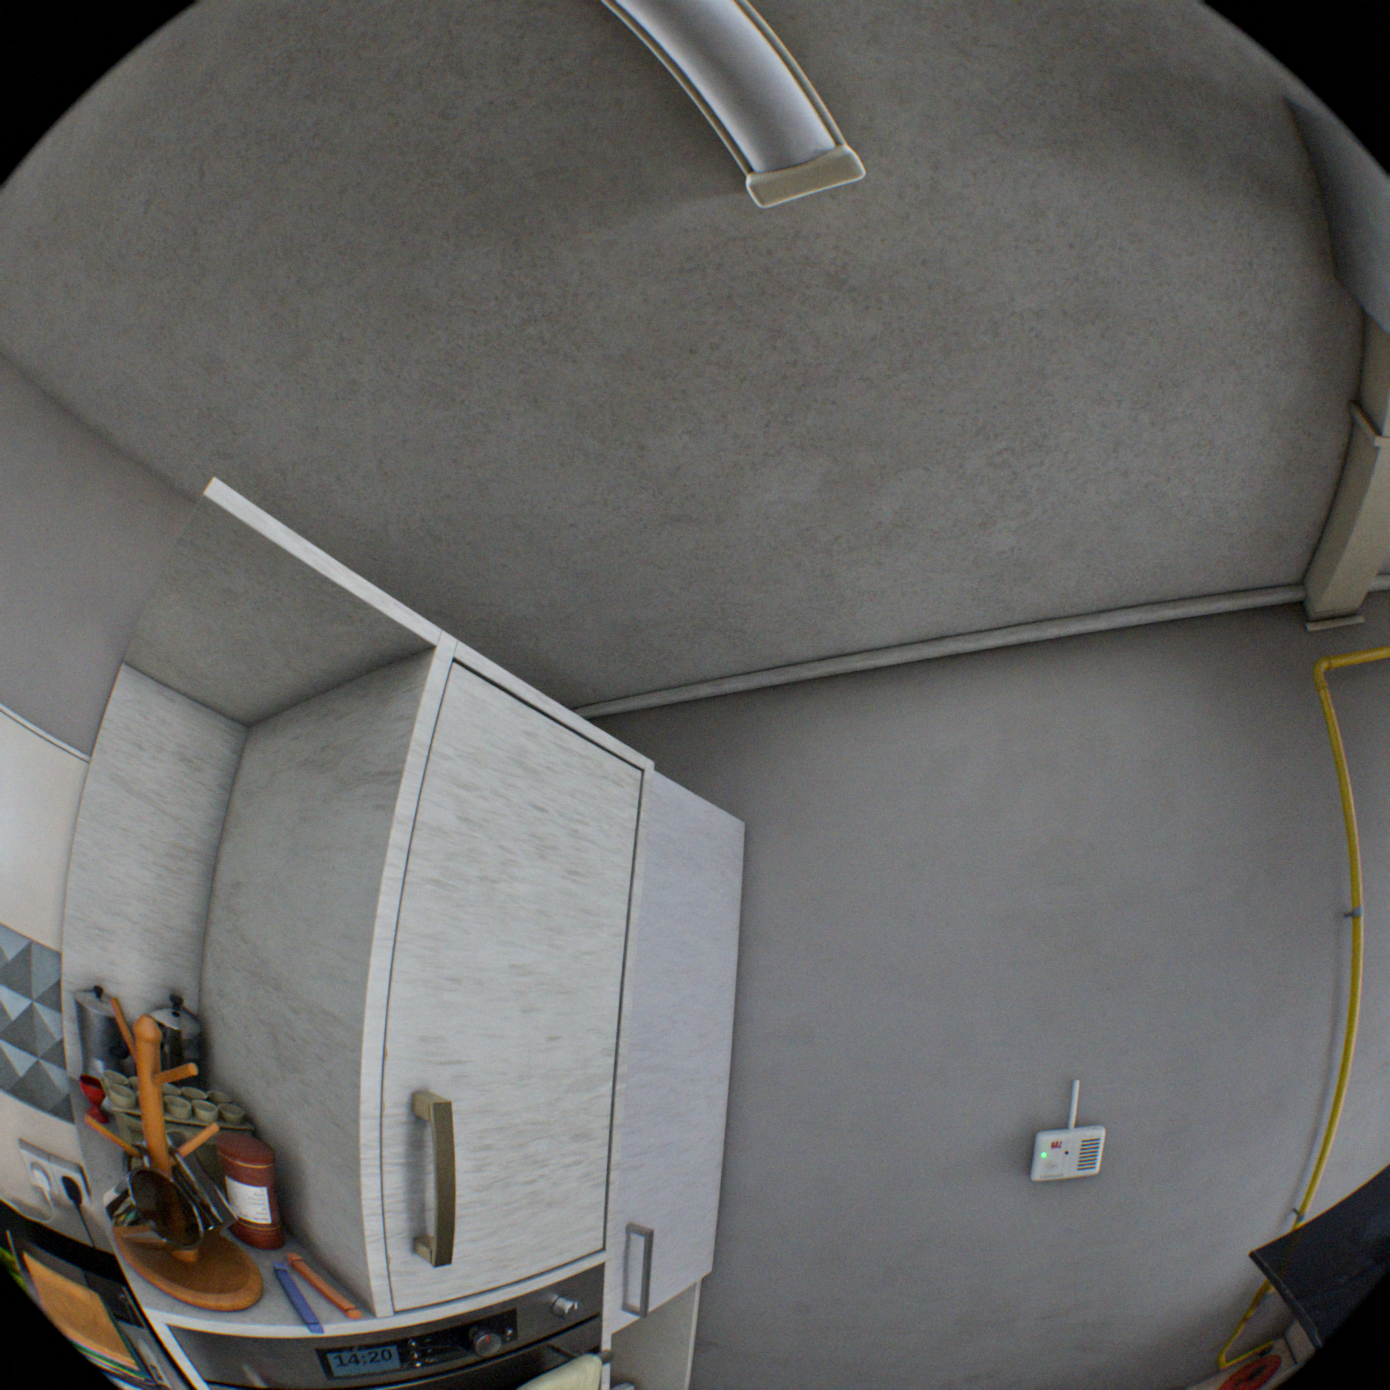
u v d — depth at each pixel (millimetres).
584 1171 543
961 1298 524
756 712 1165
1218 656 730
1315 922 484
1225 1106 461
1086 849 764
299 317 442
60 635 474
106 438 502
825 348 518
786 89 226
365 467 686
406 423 621
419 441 651
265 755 682
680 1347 642
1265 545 598
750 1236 743
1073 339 434
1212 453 496
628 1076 670
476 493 747
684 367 557
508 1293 381
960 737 941
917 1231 629
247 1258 228
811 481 701
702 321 501
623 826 731
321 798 532
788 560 852
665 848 831
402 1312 275
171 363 433
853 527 771
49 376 312
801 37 196
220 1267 184
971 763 914
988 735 916
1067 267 358
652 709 1301
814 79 239
